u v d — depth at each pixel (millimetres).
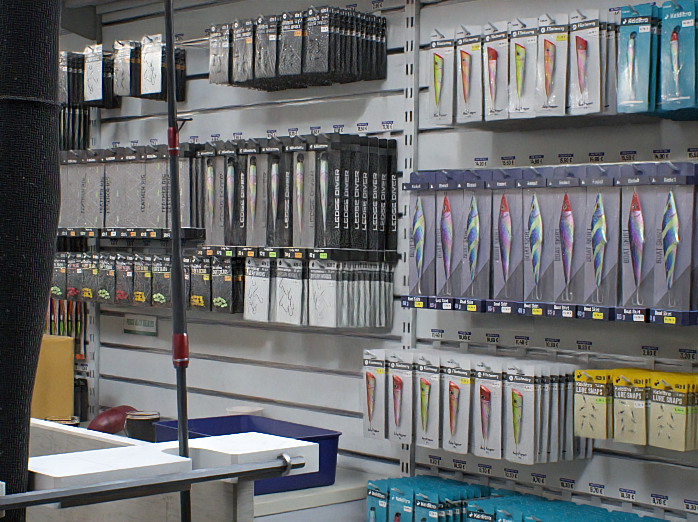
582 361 2608
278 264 2999
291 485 2812
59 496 757
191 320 3547
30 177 765
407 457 2936
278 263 2999
